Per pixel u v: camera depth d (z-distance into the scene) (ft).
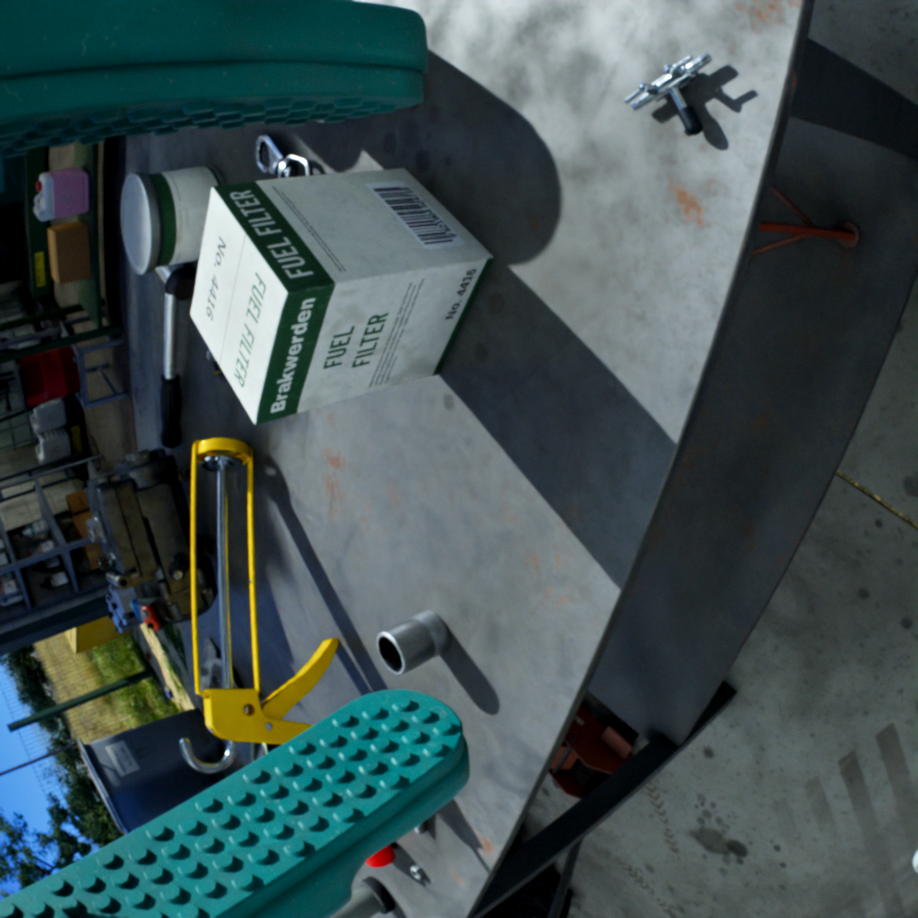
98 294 11.998
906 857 3.617
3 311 17.655
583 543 1.352
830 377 2.845
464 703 1.827
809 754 4.140
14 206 17.673
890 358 3.210
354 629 2.180
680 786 5.128
